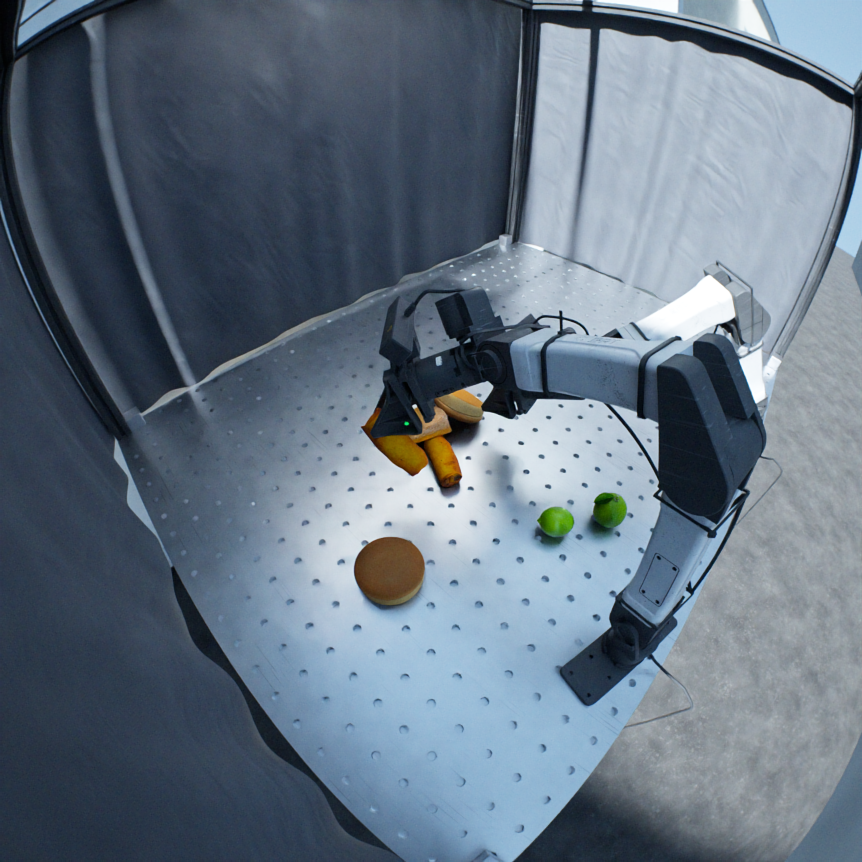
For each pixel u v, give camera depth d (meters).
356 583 0.605
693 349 0.303
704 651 1.280
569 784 0.398
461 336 0.524
